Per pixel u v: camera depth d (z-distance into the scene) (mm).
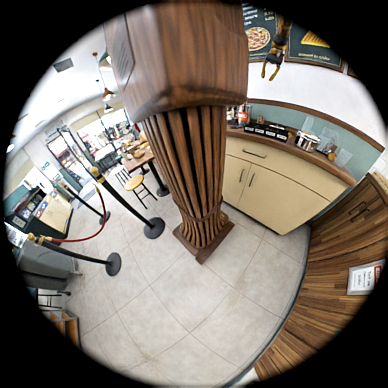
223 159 300
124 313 409
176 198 444
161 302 547
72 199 1950
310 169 331
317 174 309
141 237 1025
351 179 152
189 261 821
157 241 985
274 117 566
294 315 236
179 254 876
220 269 741
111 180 2188
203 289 630
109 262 715
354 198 247
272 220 761
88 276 588
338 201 430
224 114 192
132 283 649
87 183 2547
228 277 680
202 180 270
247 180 730
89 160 2213
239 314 433
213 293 597
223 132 227
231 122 754
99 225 1169
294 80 255
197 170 234
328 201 304
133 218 1231
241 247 853
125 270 737
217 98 114
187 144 198
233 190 929
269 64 272
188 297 586
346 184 187
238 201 976
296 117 435
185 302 554
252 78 436
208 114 160
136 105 135
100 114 1756
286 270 589
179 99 84
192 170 256
